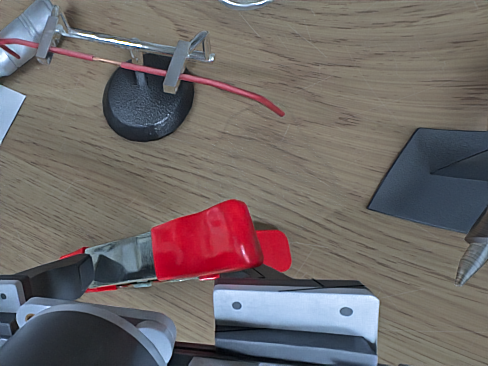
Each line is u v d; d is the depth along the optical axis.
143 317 0.098
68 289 0.185
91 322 0.089
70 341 0.080
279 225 0.231
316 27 0.247
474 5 0.230
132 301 0.245
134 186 0.259
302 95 0.241
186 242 0.155
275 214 0.232
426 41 0.231
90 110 0.278
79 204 0.268
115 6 0.288
